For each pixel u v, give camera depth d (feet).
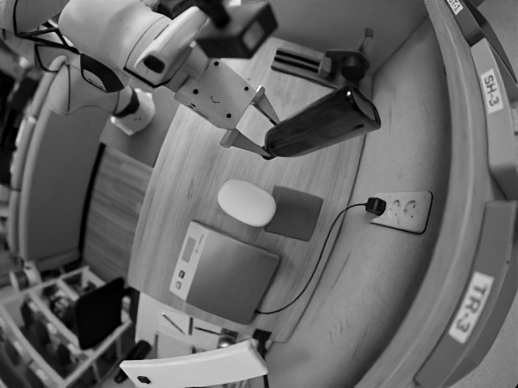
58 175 2.904
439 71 0.706
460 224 0.198
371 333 0.754
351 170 1.674
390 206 1.069
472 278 0.170
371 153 1.562
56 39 0.538
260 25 0.288
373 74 1.812
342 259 1.478
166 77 0.577
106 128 2.024
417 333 0.190
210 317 1.622
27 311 1.585
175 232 1.652
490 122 0.178
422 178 0.839
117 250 4.390
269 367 1.711
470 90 0.197
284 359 1.517
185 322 1.971
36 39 0.275
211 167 1.672
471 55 0.199
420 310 0.213
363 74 1.387
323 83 1.668
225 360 0.482
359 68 1.337
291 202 1.645
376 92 1.677
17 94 3.261
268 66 1.710
